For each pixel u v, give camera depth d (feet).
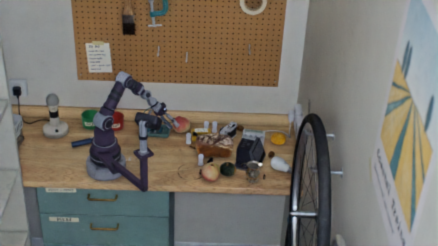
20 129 10.559
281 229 12.715
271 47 10.562
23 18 10.400
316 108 9.227
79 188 10.077
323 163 7.209
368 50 6.399
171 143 10.875
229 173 10.171
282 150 10.839
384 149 5.702
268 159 10.640
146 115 8.811
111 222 10.568
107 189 10.088
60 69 10.877
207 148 10.474
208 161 10.234
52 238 10.753
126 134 11.022
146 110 10.347
